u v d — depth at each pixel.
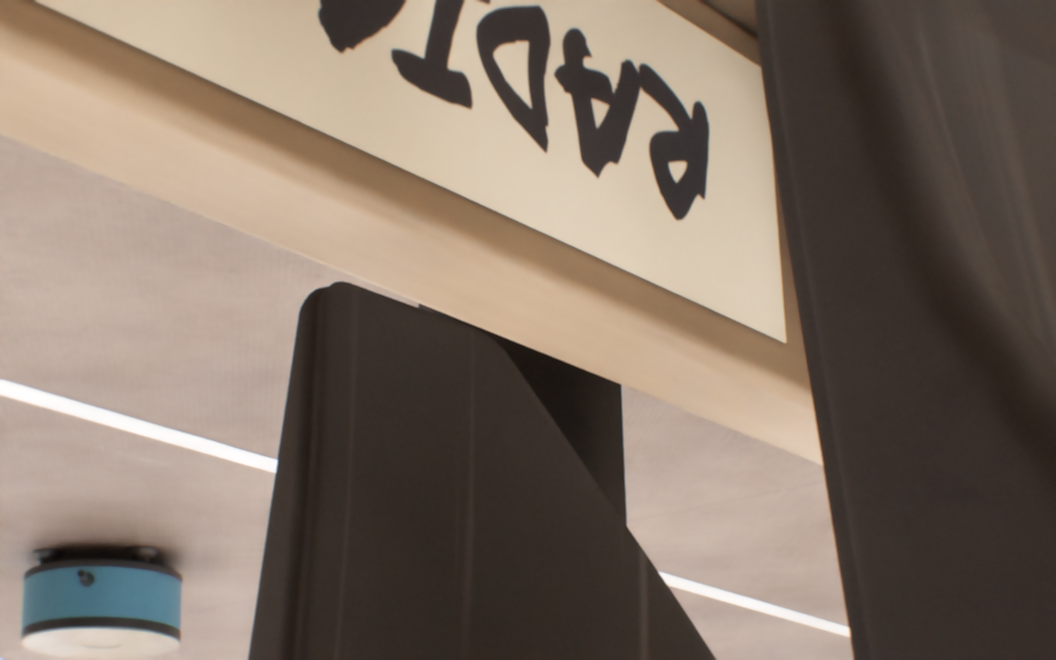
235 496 1.059
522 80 0.205
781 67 0.082
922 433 0.068
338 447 0.112
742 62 0.243
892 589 0.067
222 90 0.170
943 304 0.069
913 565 0.066
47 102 0.161
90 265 0.753
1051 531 0.061
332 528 0.109
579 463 0.121
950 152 0.076
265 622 0.108
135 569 1.146
